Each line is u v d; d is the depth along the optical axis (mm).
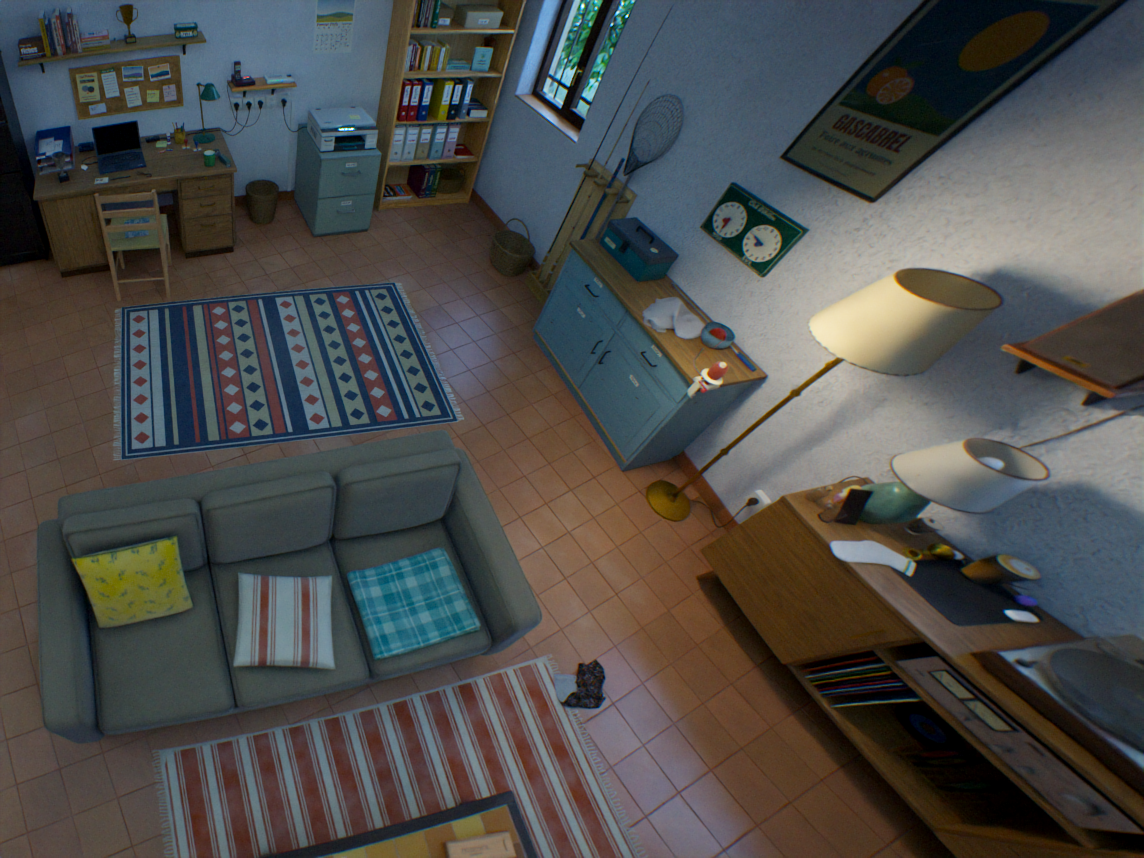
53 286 4236
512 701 2366
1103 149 1596
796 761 2154
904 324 1734
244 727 2363
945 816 1891
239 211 4785
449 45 3964
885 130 1949
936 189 1864
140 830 2107
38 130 3987
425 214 4735
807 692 2313
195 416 3432
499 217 4557
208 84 3696
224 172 3820
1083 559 1737
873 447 2128
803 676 2164
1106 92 1584
